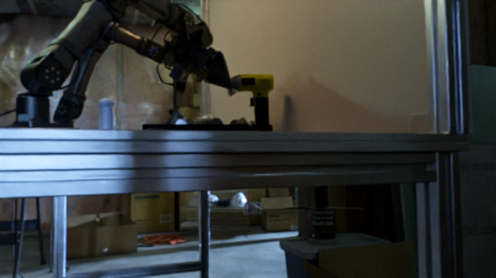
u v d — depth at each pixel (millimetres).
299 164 499
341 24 909
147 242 3500
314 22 1029
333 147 505
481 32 2204
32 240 3628
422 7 675
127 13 3894
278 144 480
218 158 464
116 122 4165
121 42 1350
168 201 3995
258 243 3420
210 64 1148
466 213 1791
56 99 3947
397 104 732
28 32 3901
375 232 1863
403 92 717
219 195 4147
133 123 4197
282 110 1212
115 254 3069
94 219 3714
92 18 898
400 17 726
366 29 821
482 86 1977
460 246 581
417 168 574
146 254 3069
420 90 678
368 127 812
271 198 4257
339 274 1375
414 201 1719
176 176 457
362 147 520
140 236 3767
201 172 467
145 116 4264
